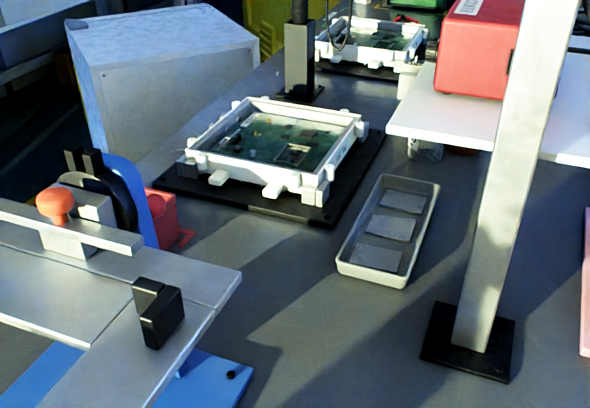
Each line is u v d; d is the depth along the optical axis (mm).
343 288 754
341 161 1013
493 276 589
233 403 594
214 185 948
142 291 399
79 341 397
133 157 1627
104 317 416
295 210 886
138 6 4374
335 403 604
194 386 611
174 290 396
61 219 456
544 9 439
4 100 3372
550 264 793
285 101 1263
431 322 694
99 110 1511
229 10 4983
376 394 614
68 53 3350
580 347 662
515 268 786
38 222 462
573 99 641
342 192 928
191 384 614
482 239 571
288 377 633
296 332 689
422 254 813
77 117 3171
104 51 1532
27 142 2924
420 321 703
